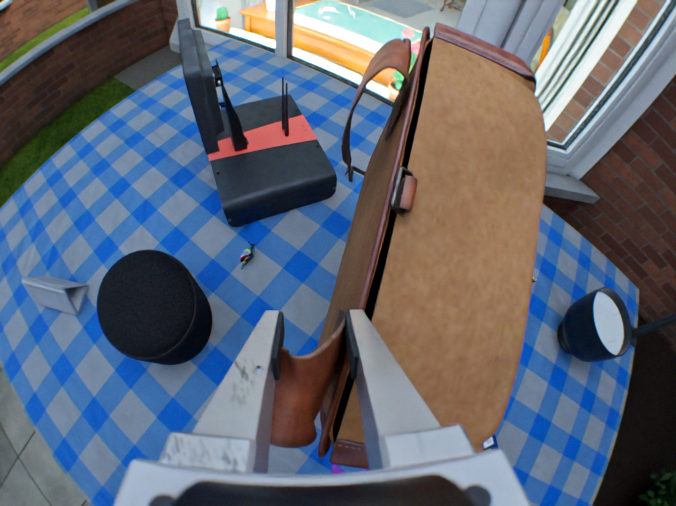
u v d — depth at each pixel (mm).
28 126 1578
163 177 676
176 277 440
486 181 169
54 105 1709
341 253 639
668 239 985
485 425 147
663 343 1304
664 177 848
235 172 605
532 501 426
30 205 589
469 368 151
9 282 487
